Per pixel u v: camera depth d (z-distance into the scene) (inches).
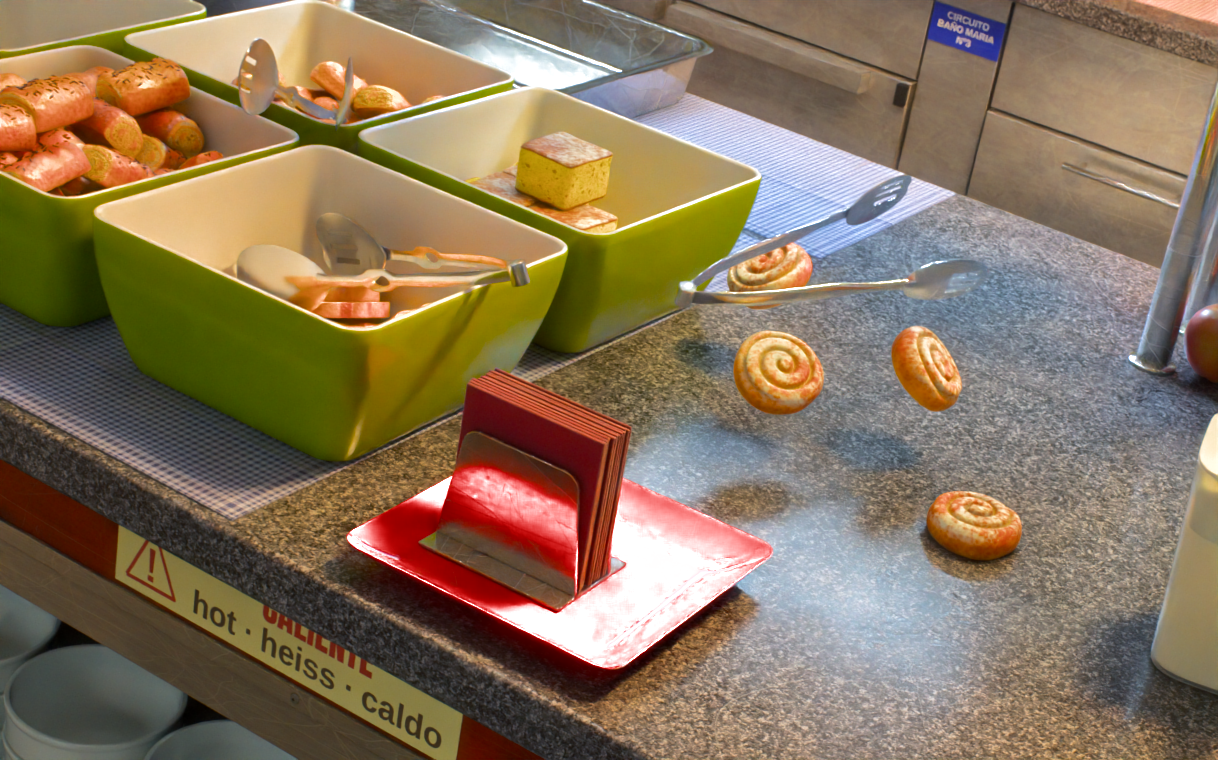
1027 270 80.26
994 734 51.49
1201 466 53.27
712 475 60.93
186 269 56.47
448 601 52.49
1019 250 82.05
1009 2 130.26
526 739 49.99
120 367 60.31
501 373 54.07
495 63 90.80
